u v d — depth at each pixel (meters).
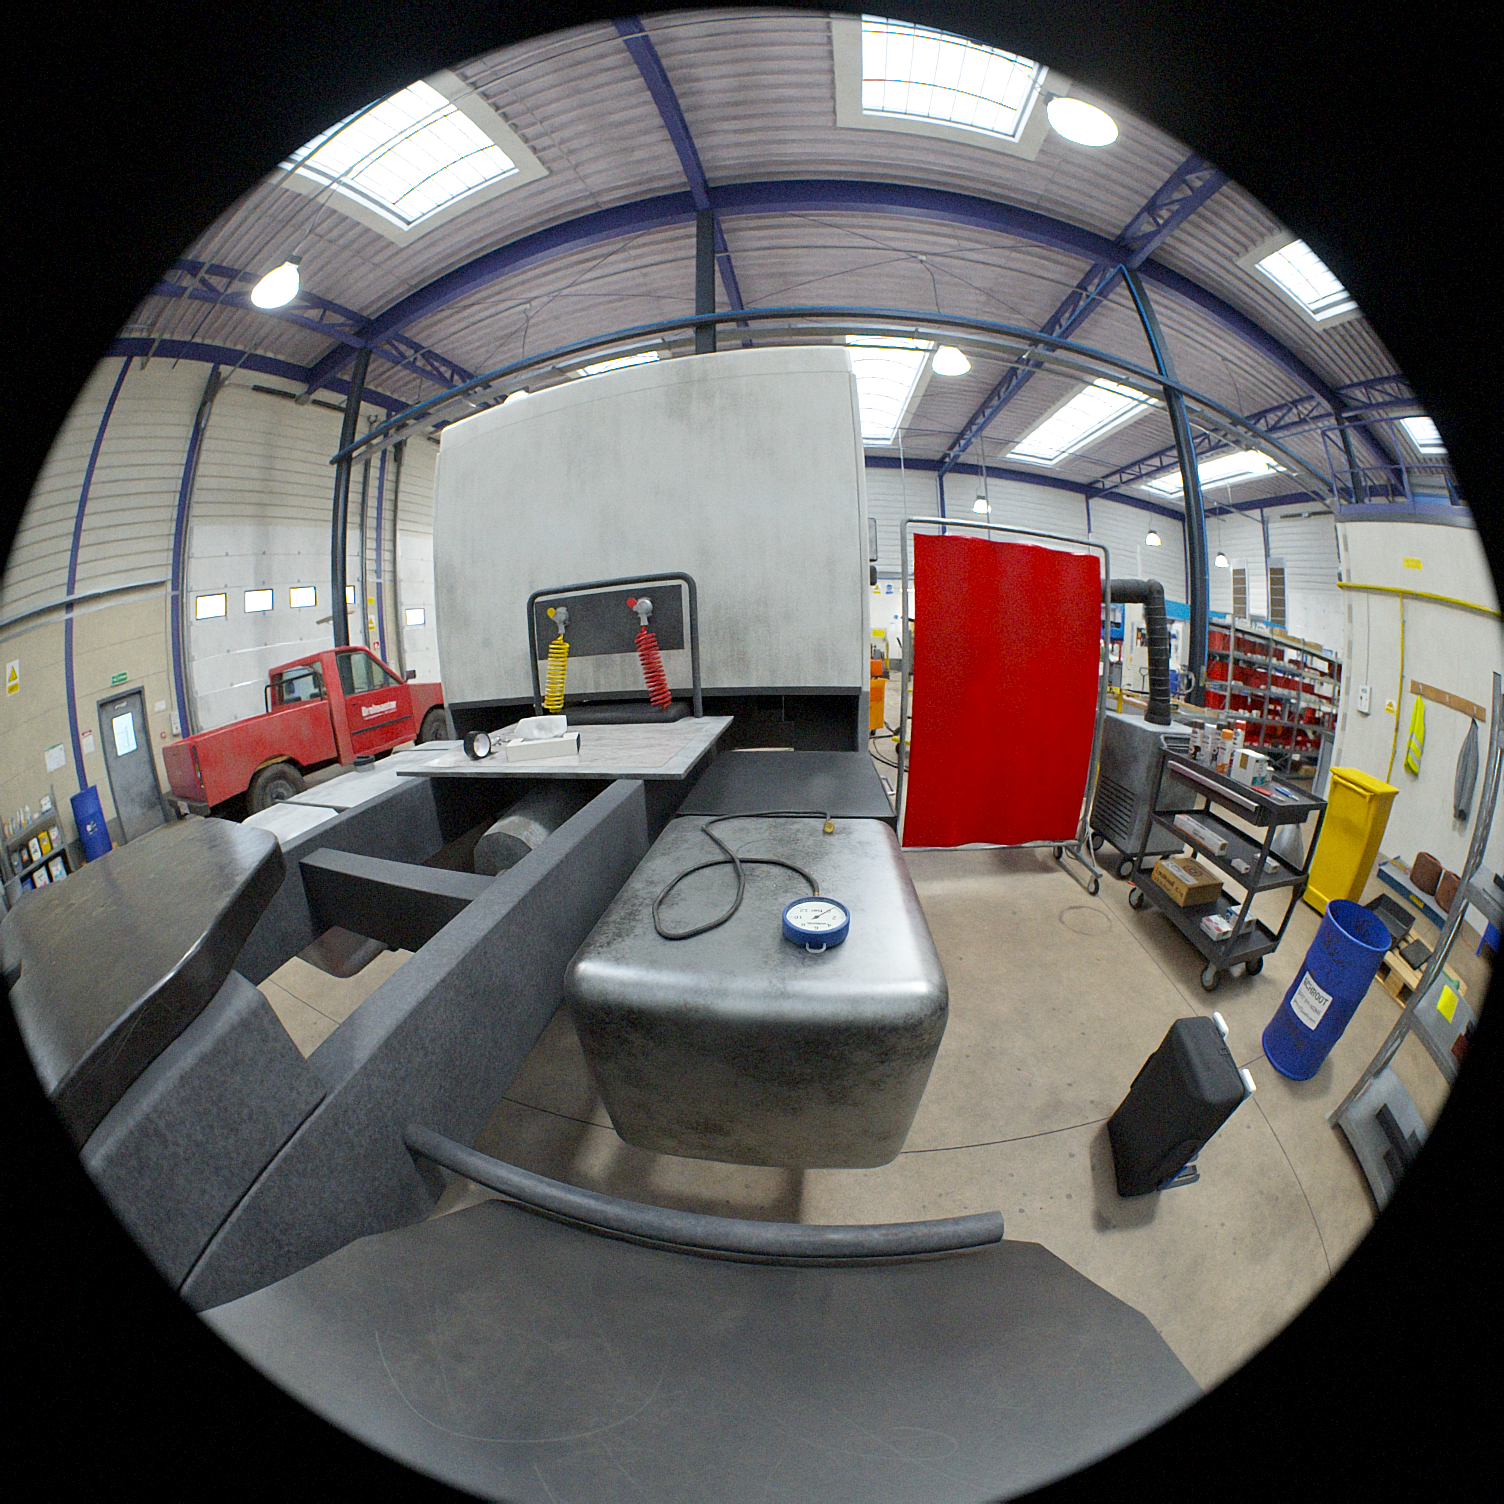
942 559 2.028
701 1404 0.089
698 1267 0.273
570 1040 1.496
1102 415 8.277
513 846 1.276
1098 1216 0.627
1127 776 2.229
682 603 1.889
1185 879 1.639
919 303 5.459
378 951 1.212
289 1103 0.216
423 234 2.165
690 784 1.772
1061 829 2.362
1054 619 2.048
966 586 2.022
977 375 7.826
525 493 1.927
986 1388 0.070
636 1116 0.679
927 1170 0.953
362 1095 0.311
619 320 6.170
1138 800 2.110
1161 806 2.076
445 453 1.883
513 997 0.636
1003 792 2.329
